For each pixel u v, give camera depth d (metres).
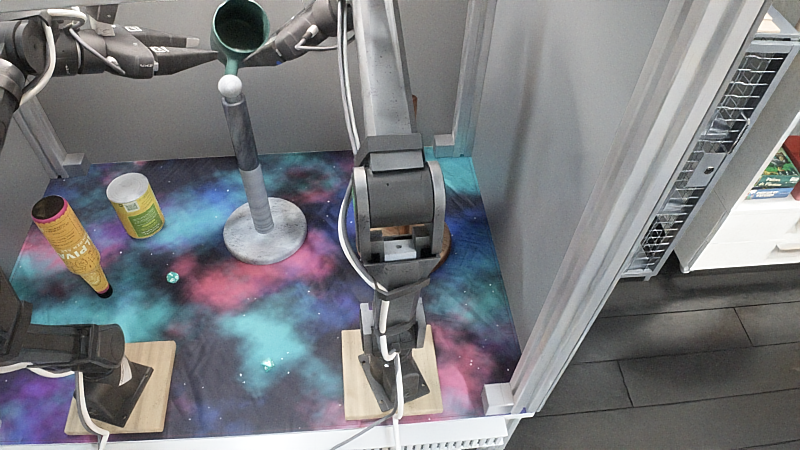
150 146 1.127
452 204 1.099
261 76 1.027
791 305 2.038
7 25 0.538
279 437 0.795
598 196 0.488
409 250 0.555
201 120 1.091
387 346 0.733
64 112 1.037
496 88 0.953
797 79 1.427
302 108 1.094
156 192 1.097
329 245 1.023
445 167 1.166
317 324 0.915
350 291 0.960
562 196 0.679
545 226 0.747
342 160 1.171
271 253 0.985
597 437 1.702
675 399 1.788
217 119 1.093
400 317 0.650
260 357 0.873
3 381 0.824
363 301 0.947
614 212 0.466
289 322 0.916
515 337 0.910
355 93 1.079
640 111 0.413
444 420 0.817
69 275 0.960
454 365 0.875
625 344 1.918
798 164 1.750
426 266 0.547
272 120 1.110
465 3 0.952
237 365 0.863
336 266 0.993
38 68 0.570
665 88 0.371
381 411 0.807
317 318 0.923
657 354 1.895
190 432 0.790
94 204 1.072
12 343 0.502
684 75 0.359
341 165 1.161
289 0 0.916
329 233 1.042
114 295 0.937
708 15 0.324
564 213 0.676
